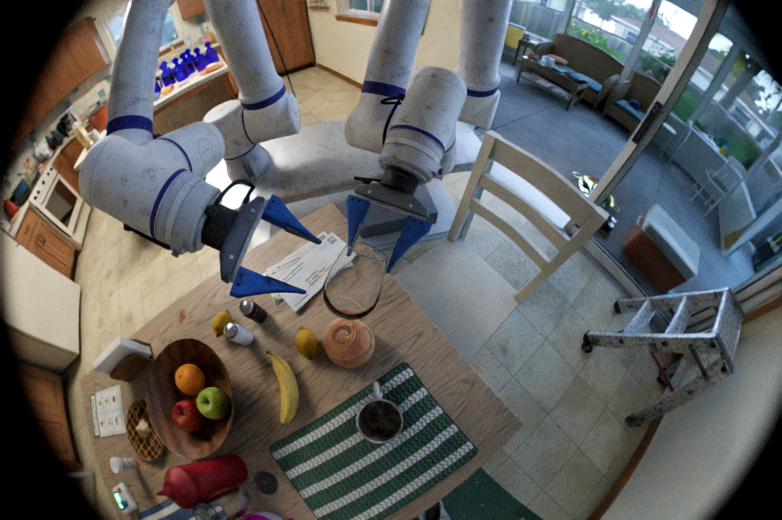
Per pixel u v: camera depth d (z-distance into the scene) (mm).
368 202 403
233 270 272
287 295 581
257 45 476
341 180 856
